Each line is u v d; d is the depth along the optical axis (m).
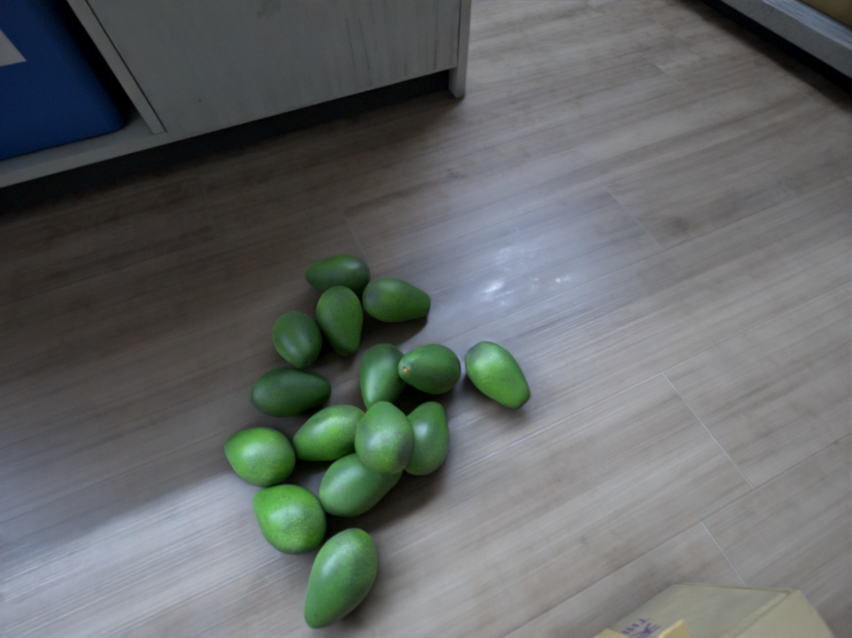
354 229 0.633
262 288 0.580
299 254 0.610
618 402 0.495
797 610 0.264
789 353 0.526
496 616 0.392
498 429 0.480
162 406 0.496
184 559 0.417
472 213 0.648
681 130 0.745
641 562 0.413
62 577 0.410
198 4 0.530
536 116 0.768
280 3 0.564
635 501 0.441
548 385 0.506
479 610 0.395
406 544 0.422
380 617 0.392
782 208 0.650
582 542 0.422
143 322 0.554
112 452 0.470
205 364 0.523
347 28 0.623
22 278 0.591
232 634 0.386
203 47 0.567
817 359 0.522
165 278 0.590
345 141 0.736
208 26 0.552
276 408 0.450
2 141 0.580
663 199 0.661
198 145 0.701
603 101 0.789
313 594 0.364
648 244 0.615
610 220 0.639
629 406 0.493
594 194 0.667
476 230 0.631
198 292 0.577
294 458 0.434
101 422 0.487
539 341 0.536
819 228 0.629
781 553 0.416
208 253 0.612
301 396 0.457
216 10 0.542
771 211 0.647
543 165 0.702
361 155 0.717
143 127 0.638
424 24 0.664
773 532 0.426
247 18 0.562
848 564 0.411
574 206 0.654
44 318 0.558
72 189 0.673
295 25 0.592
